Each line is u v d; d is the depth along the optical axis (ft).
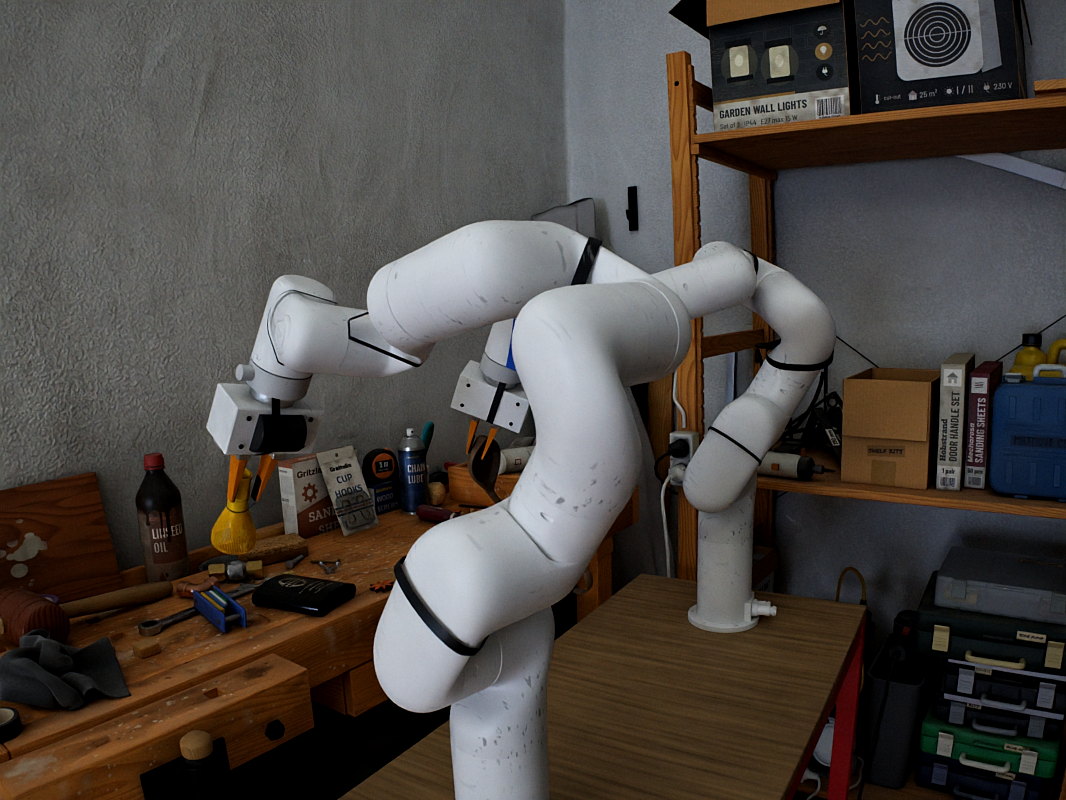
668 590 4.852
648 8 6.864
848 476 4.900
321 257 5.281
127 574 4.086
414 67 5.877
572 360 1.701
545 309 1.741
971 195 5.472
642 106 7.064
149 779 2.368
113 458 4.154
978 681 4.593
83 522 3.918
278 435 2.887
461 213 6.420
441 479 6.004
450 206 6.314
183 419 4.510
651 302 1.949
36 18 3.589
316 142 5.184
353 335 2.653
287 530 4.705
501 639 2.165
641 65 7.007
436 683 1.983
